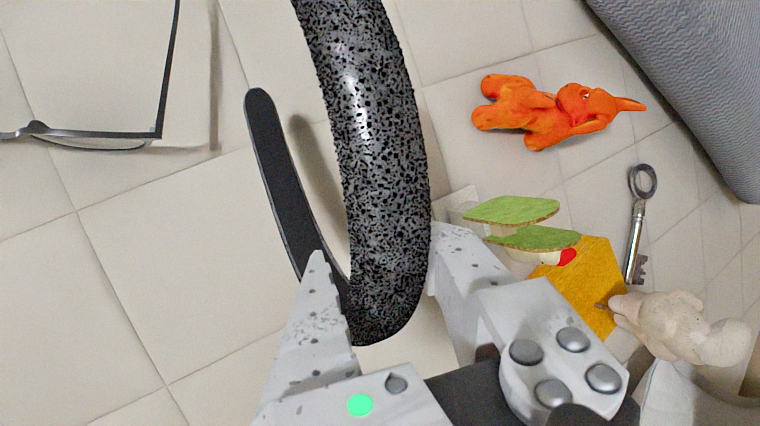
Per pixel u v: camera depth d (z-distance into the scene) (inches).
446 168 12.88
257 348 10.91
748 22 14.32
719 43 13.52
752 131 15.89
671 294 11.69
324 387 3.05
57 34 8.19
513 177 14.10
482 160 13.45
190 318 10.09
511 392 2.82
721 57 13.82
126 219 9.25
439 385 3.20
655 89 17.26
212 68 9.72
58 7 8.13
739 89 14.64
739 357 9.85
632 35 14.19
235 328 10.60
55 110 8.36
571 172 15.33
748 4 14.24
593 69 15.36
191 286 10.03
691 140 18.96
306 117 10.85
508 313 3.41
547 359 2.98
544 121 12.59
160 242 9.63
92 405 9.23
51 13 8.08
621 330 17.86
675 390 15.27
